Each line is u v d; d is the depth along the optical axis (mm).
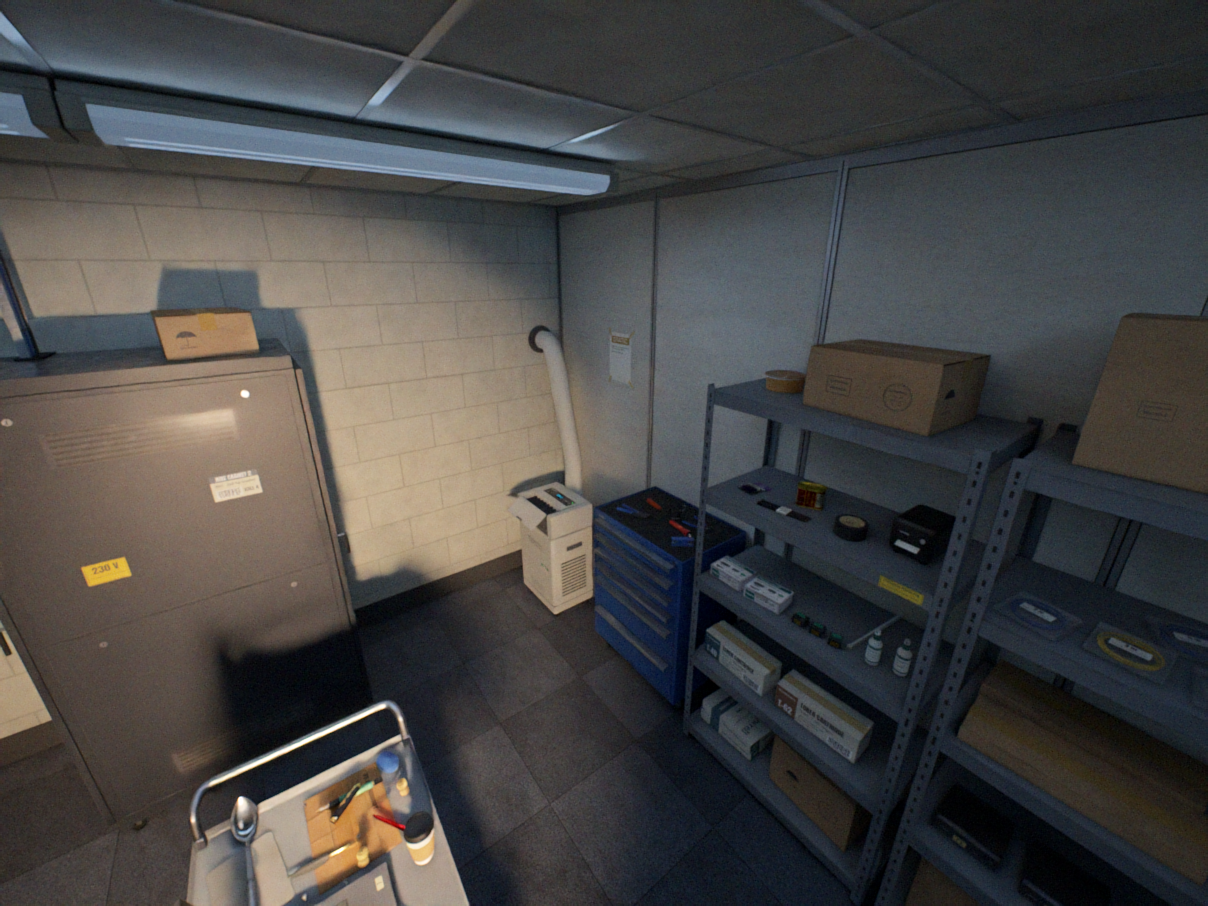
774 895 1785
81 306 2006
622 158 1793
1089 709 1403
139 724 1868
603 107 1217
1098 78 1013
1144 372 1002
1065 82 1045
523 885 1815
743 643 2141
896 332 1683
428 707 2559
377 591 3134
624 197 2636
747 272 2115
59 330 1986
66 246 1936
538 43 881
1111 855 1113
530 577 3367
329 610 2201
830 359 1504
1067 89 1085
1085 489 1026
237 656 2018
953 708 1467
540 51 913
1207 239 1108
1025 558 1495
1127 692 1035
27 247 1875
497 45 889
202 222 2163
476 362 3128
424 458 3088
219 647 1968
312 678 2237
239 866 1102
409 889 1067
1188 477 985
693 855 1910
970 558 1495
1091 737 1318
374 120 1335
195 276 2198
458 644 2993
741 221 2088
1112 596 1319
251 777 2197
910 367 1312
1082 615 1246
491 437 3339
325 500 2071
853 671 1605
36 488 1528
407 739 1389
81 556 1636
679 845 1944
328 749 2330
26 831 1972
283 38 858
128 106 1065
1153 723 1348
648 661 2529
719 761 2229
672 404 2667
